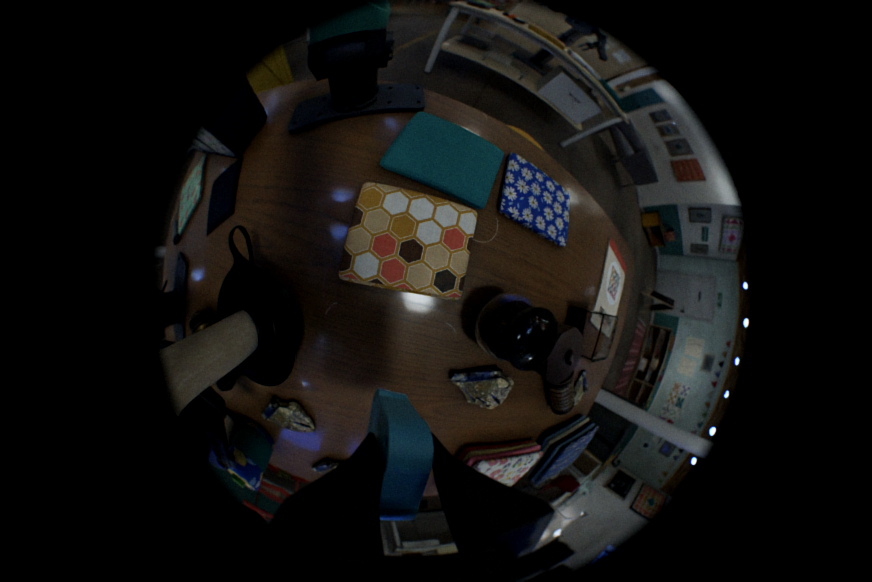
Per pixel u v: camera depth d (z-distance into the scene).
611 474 1.607
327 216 0.162
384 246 0.176
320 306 0.172
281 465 0.141
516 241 0.239
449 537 0.846
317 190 0.152
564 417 0.359
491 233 0.226
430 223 0.187
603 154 1.508
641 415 0.564
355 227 0.164
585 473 1.945
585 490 1.227
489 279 0.232
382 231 0.173
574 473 2.065
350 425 0.193
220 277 0.107
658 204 1.574
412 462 0.056
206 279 0.090
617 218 1.630
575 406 0.370
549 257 0.262
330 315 0.176
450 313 0.221
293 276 0.157
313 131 0.130
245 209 0.114
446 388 0.232
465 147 0.187
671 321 2.164
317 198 0.154
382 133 0.164
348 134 0.150
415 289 0.190
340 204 0.165
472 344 0.235
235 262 0.093
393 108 0.152
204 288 0.089
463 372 0.228
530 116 1.066
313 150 0.138
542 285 0.263
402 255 0.182
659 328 2.482
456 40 0.466
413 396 0.218
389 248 0.177
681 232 1.502
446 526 1.055
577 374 0.338
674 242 1.907
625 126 0.915
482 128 0.203
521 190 0.219
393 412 0.083
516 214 0.220
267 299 0.125
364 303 0.188
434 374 0.224
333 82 0.075
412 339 0.210
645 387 2.360
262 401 0.141
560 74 0.466
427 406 0.226
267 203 0.128
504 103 0.975
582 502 1.152
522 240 0.242
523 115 1.043
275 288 0.123
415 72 0.708
